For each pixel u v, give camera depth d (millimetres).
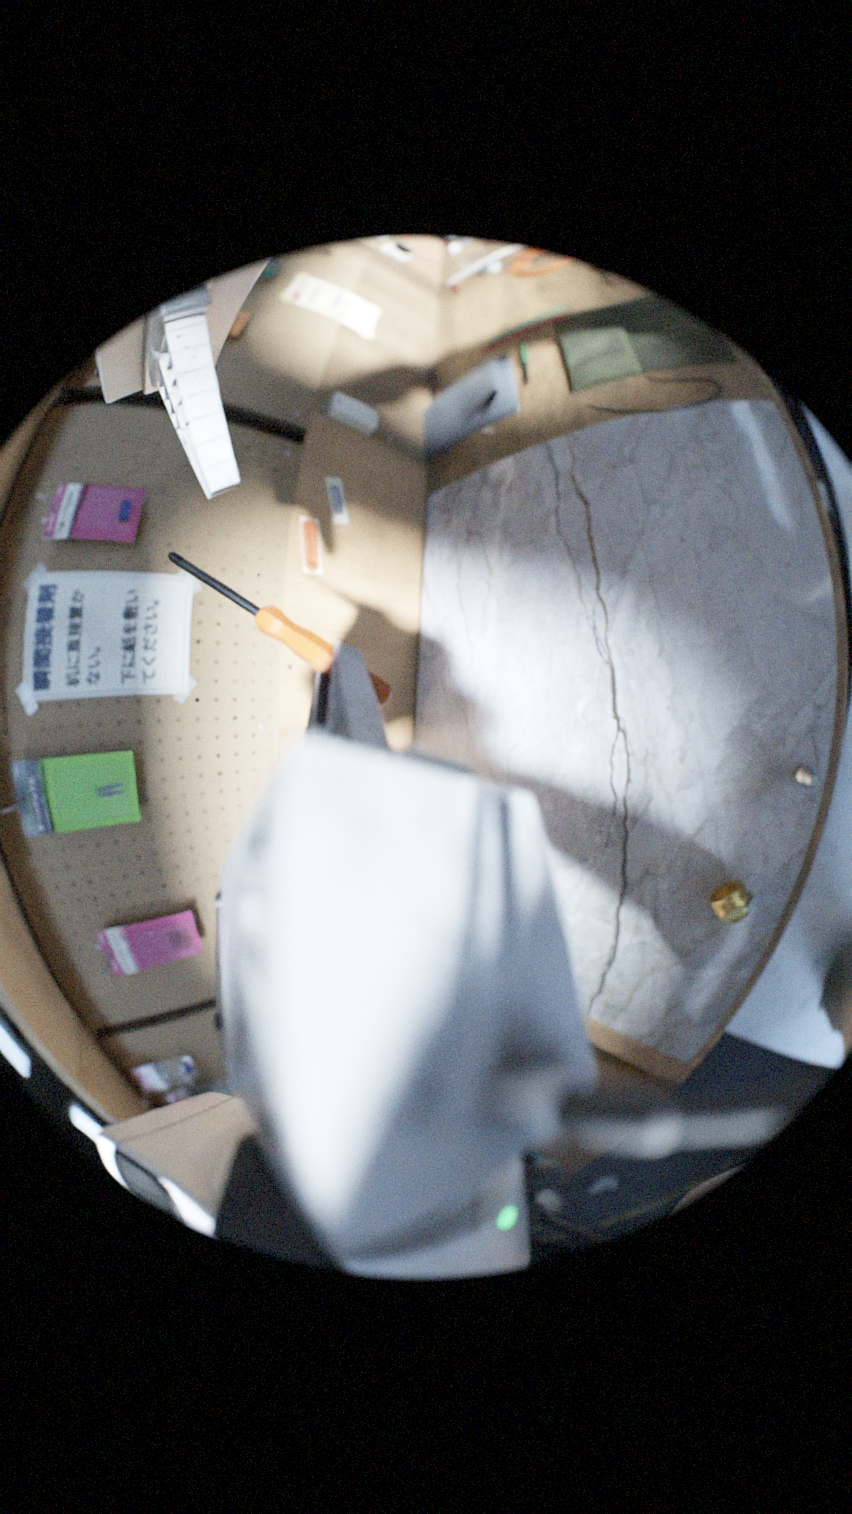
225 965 72
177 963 359
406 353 398
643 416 224
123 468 208
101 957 278
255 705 406
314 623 441
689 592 254
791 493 134
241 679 386
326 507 408
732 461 171
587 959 370
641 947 315
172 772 343
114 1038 272
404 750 60
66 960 240
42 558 178
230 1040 58
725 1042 609
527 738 429
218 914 102
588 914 371
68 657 232
